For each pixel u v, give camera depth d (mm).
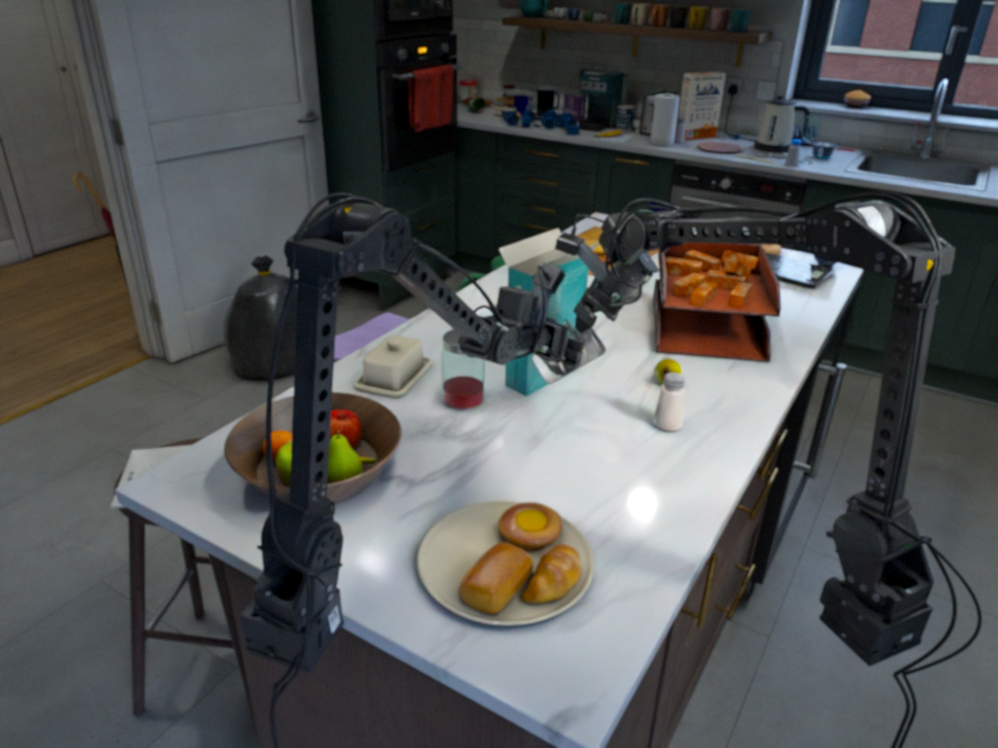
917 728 1953
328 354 897
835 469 2933
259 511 1254
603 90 3857
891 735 1934
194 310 3558
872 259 884
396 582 1119
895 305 899
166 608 1973
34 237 4699
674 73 4032
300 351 887
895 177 3221
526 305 1291
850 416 3273
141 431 3072
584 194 3956
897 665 2126
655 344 1806
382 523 1233
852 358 3629
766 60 3773
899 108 3702
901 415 924
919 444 3094
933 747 1907
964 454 3038
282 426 1415
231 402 3279
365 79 3582
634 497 1304
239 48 3319
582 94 4347
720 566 1719
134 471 1761
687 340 1821
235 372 3490
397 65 3644
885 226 910
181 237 3402
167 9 3040
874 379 3564
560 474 1357
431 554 1157
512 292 1289
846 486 2840
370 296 4300
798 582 2400
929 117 3540
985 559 2508
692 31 3687
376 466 1245
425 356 1740
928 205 3154
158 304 3421
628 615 1072
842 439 3116
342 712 1183
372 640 1050
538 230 4201
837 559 2495
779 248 2360
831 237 927
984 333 3228
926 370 3474
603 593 1108
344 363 1703
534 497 1299
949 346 3328
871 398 3410
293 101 3605
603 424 1504
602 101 3977
